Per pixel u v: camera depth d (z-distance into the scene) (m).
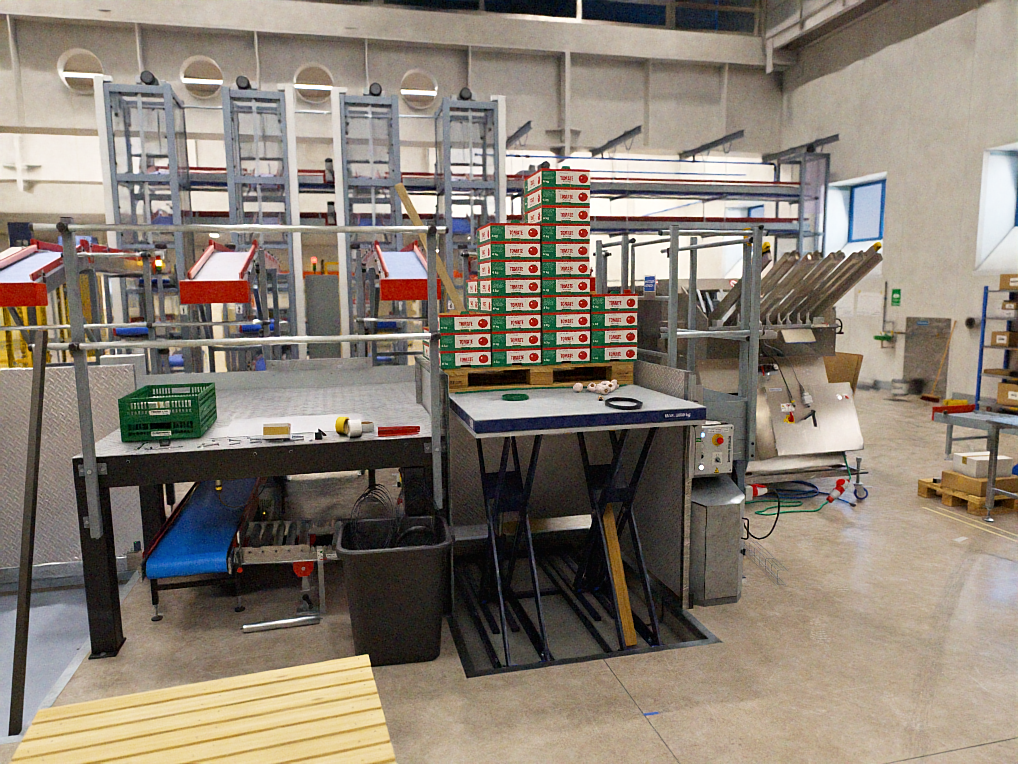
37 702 3.312
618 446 3.724
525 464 5.246
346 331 10.311
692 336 4.134
